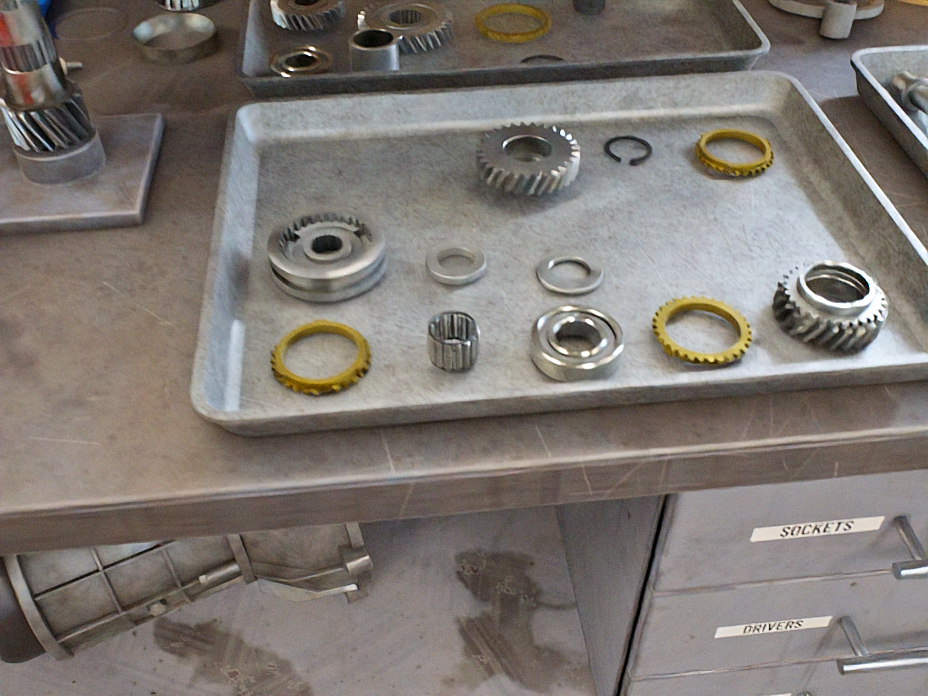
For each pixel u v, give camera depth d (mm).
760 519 613
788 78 709
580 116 716
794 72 778
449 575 1145
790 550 644
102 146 676
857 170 620
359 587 1020
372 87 730
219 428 498
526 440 492
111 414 506
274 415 465
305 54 767
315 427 487
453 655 1069
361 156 684
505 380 520
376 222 591
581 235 615
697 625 705
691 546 627
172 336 550
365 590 1059
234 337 542
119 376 526
